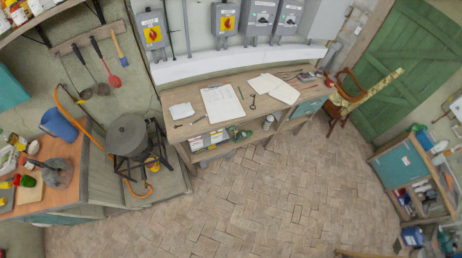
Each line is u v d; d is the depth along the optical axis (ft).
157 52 2.220
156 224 3.725
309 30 2.580
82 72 1.786
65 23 1.102
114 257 2.858
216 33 2.159
